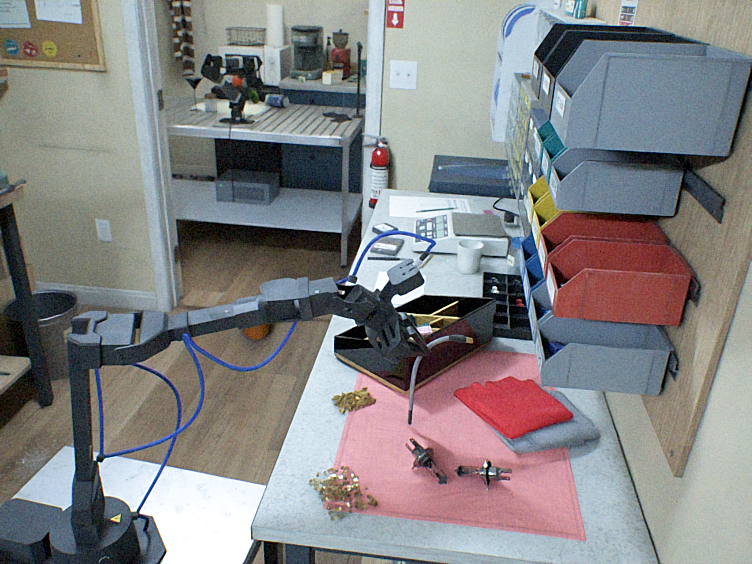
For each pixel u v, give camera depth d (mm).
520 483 1043
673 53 862
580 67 883
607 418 1210
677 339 898
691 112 752
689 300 868
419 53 2668
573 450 1124
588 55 875
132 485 1244
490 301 1387
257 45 4661
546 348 1030
